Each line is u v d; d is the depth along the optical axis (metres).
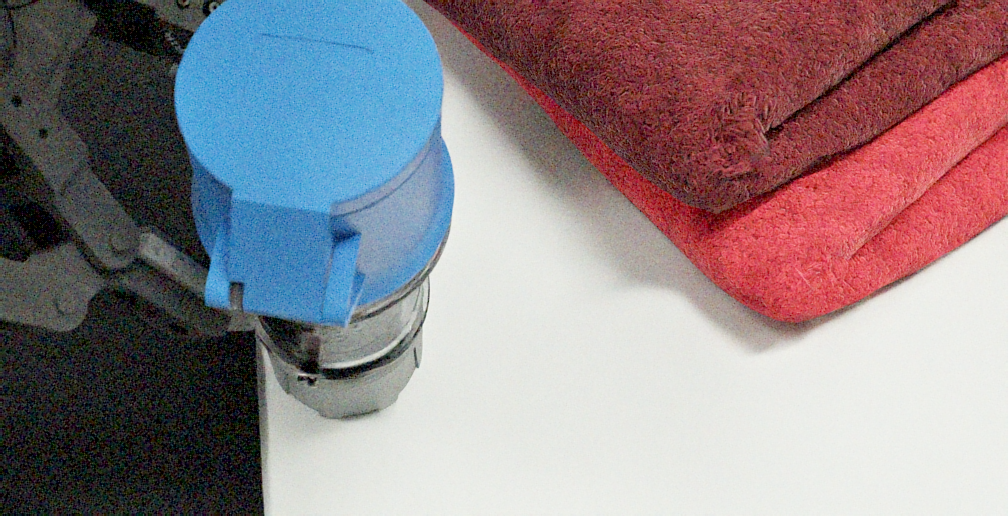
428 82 0.285
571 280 0.437
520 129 0.456
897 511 0.413
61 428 0.408
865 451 0.420
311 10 0.289
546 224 0.443
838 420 0.423
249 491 0.404
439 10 0.449
